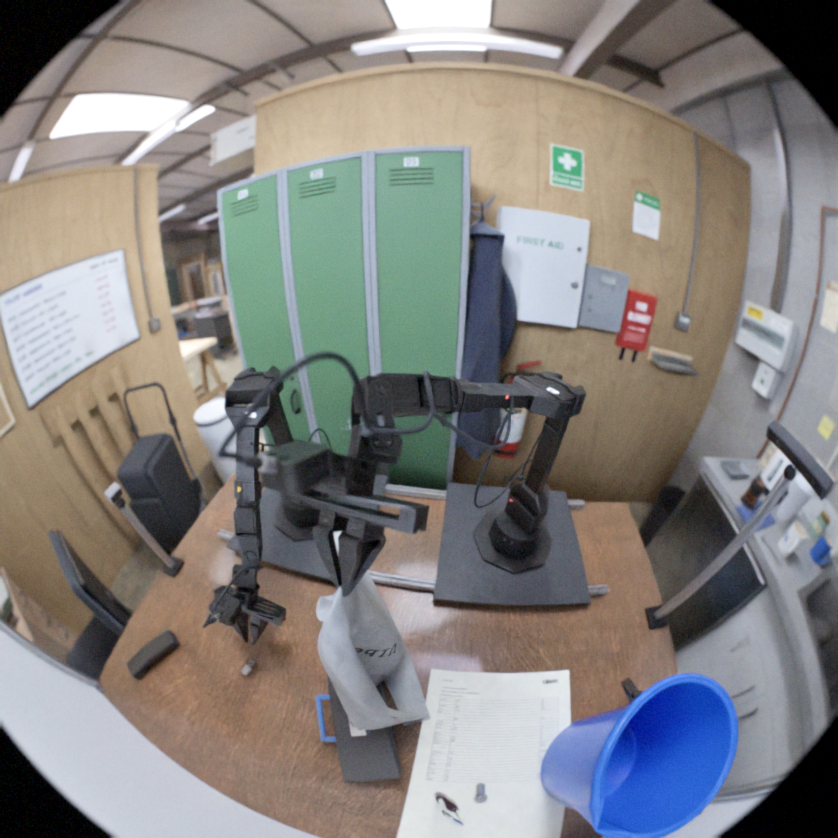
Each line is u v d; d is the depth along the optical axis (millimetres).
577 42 543
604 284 1018
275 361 1061
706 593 603
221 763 203
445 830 145
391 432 265
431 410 311
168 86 658
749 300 790
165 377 1618
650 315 1058
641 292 1037
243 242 808
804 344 446
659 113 486
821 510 319
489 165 894
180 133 1588
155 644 363
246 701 347
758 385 766
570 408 426
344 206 726
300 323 962
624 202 841
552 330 1251
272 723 320
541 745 286
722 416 1103
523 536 619
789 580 273
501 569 632
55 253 526
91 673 327
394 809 191
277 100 736
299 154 928
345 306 909
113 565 1076
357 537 254
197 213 5322
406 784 241
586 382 1355
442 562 657
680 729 151
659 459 1516
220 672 386
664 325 1095
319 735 318
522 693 393
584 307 1094
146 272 1246
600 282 1018
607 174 790
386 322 922
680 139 531
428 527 779
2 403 383
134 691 254
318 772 246
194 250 6938
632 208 844
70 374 834
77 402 886
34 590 413
